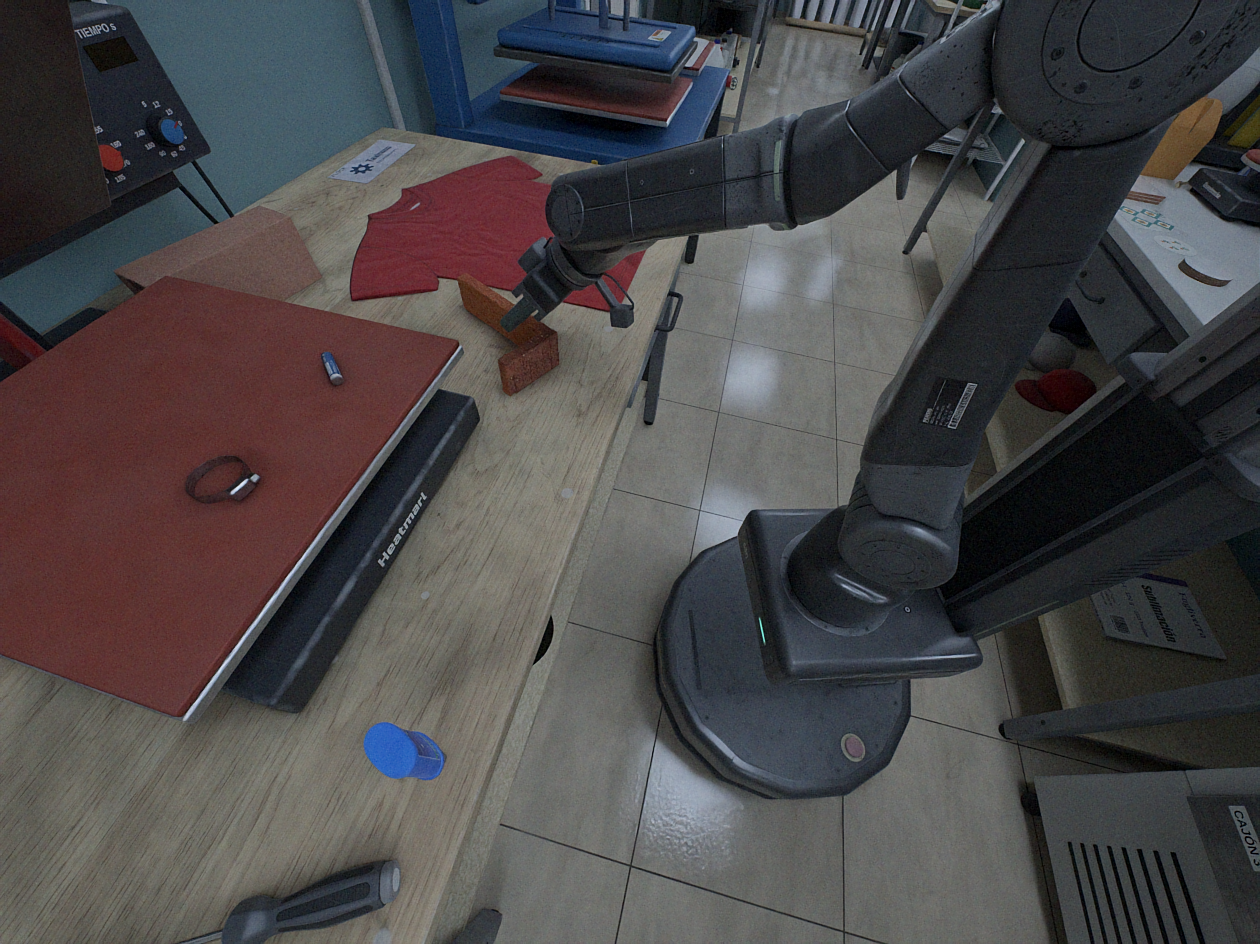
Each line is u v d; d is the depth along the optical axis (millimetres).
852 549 511
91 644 290
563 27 1111
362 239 803
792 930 893
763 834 981
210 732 365
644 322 721
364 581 407
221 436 393
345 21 951
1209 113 1198
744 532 743
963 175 3325
